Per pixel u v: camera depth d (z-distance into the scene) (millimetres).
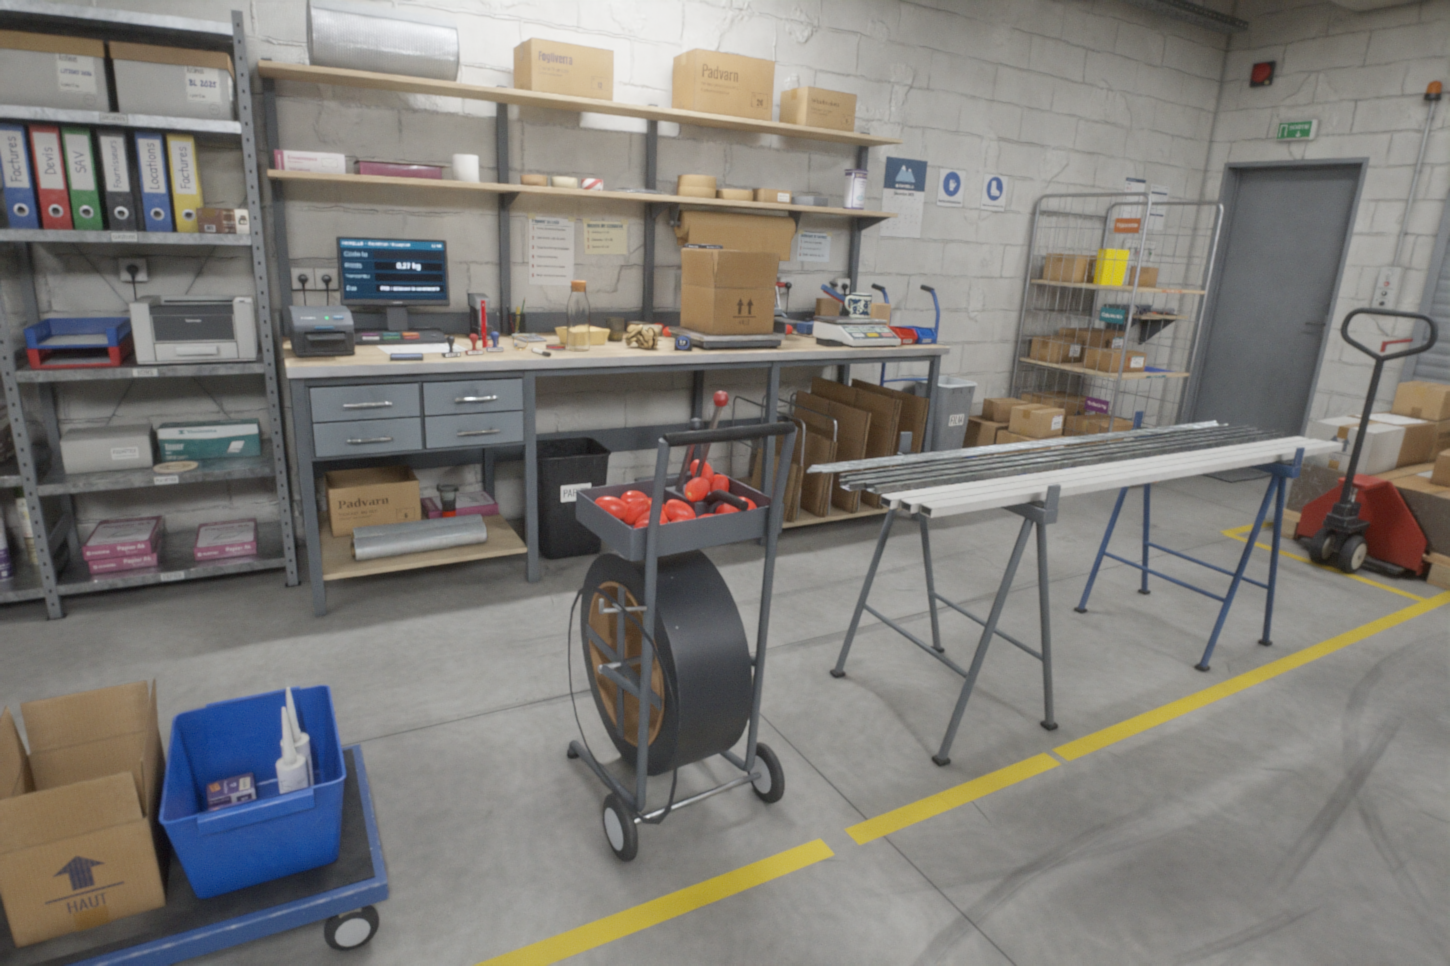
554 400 3845
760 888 1740
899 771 2156
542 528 3411
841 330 3711
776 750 2224
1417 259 4662
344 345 2783
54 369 2557
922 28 4271
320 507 3464
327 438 2687
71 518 3001
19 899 1276
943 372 4997
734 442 4396
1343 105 4913
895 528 4027
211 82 2596
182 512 3213
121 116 2450
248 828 1407
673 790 1478
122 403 3018
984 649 2139
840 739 2286
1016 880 1791
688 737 1758
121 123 2455
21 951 1289
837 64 4087
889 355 3719
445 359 2826
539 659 2637
